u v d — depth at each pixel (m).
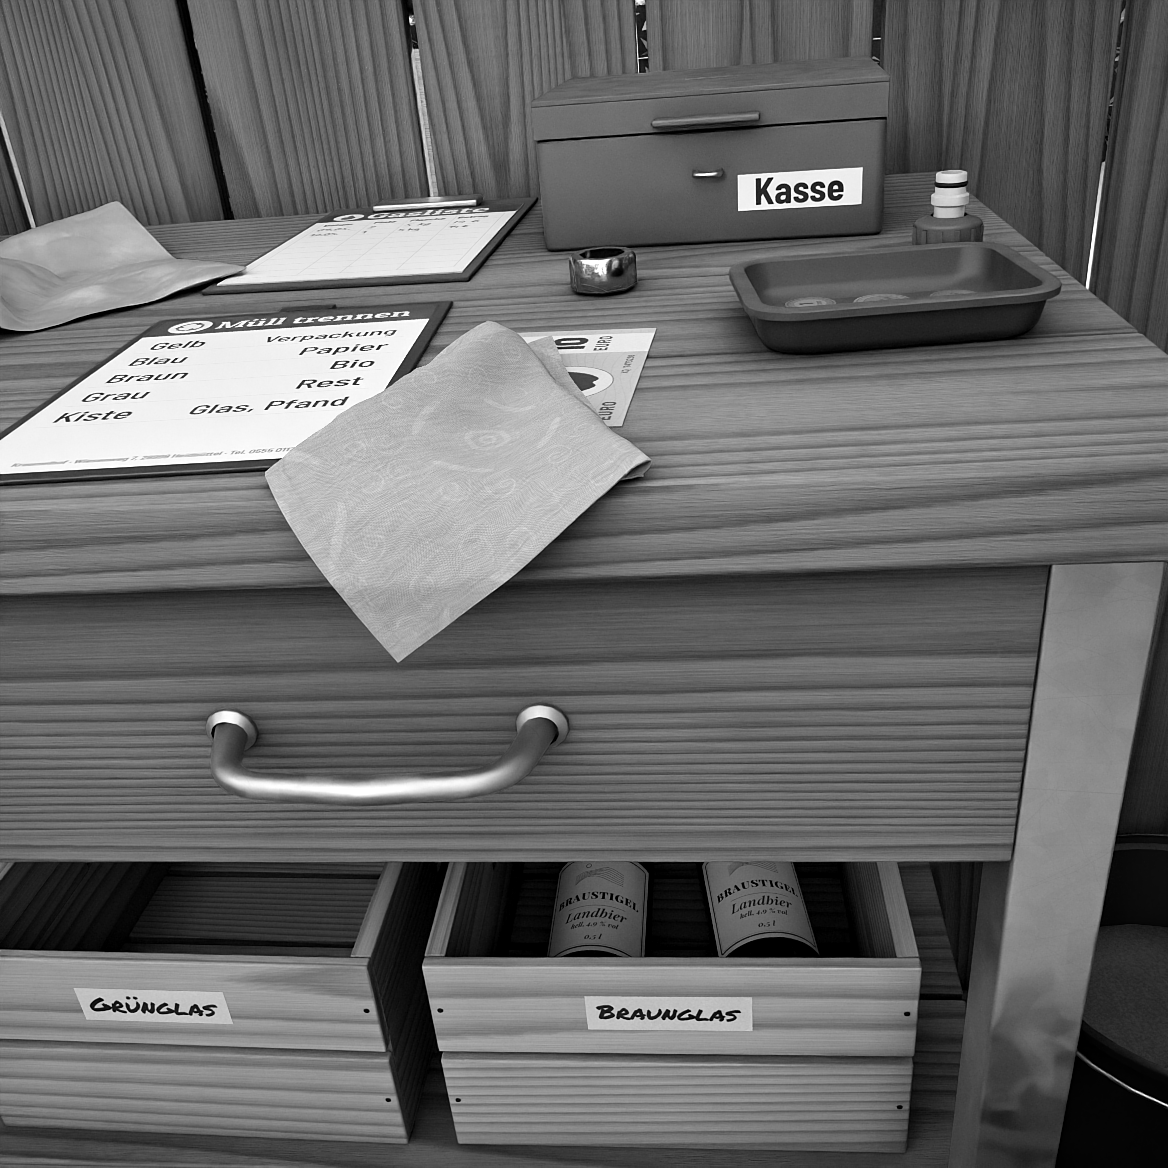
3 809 0.494
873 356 0.460
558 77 0.852
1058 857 0.458
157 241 0.830
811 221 0.656
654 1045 0.627
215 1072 0.671
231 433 0.433
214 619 0.436
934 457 0.365
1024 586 0.399
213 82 0.876
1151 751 1.094
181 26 0.860
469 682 0.440
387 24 0.846
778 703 0.432
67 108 0.895
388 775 0.416
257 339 0.552
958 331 0.459
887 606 0.408
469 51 0.849
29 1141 0.709
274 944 0.834
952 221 0.580
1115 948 1.076
